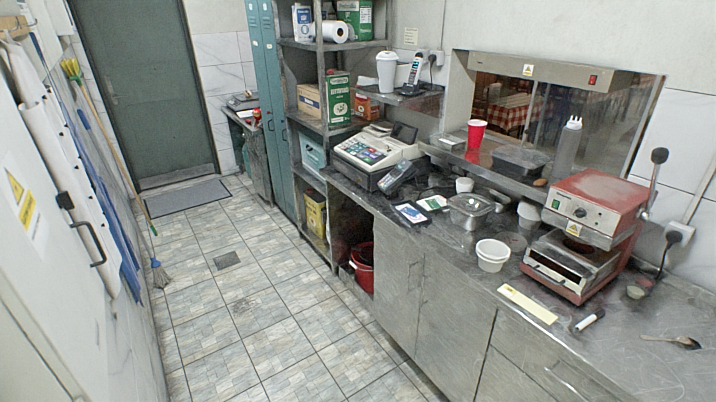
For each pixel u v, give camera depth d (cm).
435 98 182.2
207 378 190.4
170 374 192.7
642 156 118.7
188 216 336.8
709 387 87.5
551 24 130.8
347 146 199.2
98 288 66.4
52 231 51.2
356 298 240.3
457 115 194.5
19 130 51.4
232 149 406.7
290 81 242.9
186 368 195.8
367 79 215.9
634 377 90.6
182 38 345.4
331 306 234.4
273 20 218.0
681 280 116.1
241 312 231.0
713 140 102.3
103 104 325.4
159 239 304.6
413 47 193.8
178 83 359.5
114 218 159.3
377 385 185.5
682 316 107.5
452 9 165.4
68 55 248.1
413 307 167.2
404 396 180.0
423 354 172.1
